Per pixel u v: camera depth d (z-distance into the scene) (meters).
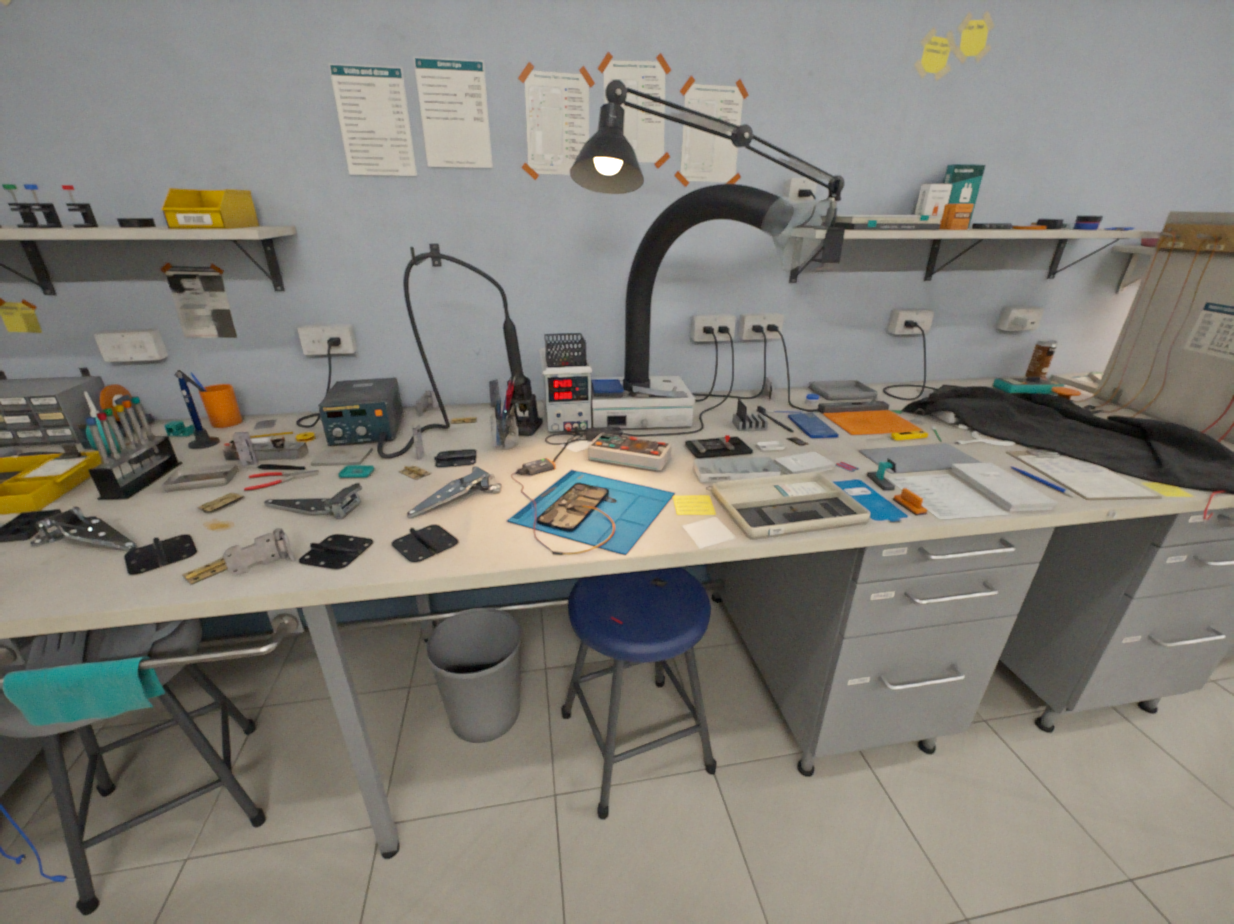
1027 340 1.808
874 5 1.312
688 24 1.260
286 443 1.221
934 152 1.488
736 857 1.189
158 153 1.186
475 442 1.300
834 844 1.215
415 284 1.393
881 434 1.368
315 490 1.077
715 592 1.945
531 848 1.202
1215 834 1.241
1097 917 1.094
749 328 1.573
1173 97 1.543
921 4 1.329
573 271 1.450
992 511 1.023
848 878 1.154
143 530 0.941
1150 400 1.505
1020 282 1.709
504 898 1.115
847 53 1.346
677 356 1.608
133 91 1.135
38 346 1.301
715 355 1.628
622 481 1.116
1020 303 1.742
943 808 1.290
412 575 0.834
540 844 1.210
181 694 1.569
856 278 1.604
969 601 1.119
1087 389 1.766
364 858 1.181
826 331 1.660
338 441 1.264
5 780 1.208
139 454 1.185
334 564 0.853
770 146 1.187
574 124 1.304
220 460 1.197
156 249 1.261
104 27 1.086
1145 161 1.611
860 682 1.168
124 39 1.099
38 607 0.761
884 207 1.528
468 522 0.974
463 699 1.339
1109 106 1.521
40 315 1.275
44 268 1.233
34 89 1.106
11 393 1.222
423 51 1.193
